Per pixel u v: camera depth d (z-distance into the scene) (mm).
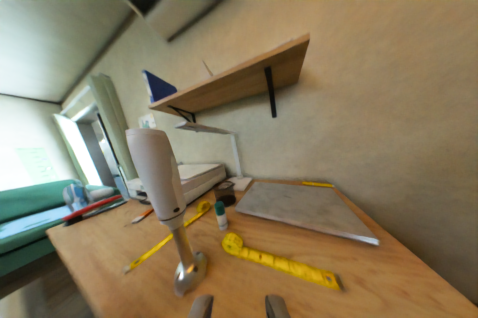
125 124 1013
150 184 125
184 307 136
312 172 491
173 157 146
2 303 543
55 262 745
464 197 338
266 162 566
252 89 456
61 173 1586
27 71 1028
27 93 1337
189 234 253
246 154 602
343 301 128
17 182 1319
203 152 724
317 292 137
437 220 372
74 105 1436
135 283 166
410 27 306
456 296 123
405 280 140
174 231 150
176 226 149
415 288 132
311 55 402
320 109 428
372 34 335
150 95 528
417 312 115
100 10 658
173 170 142
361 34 344
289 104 465
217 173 567
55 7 626
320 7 365
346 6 343
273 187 433
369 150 399
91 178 1727
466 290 383
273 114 497
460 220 352
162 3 468
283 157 526
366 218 248
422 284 135
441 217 367
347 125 407
